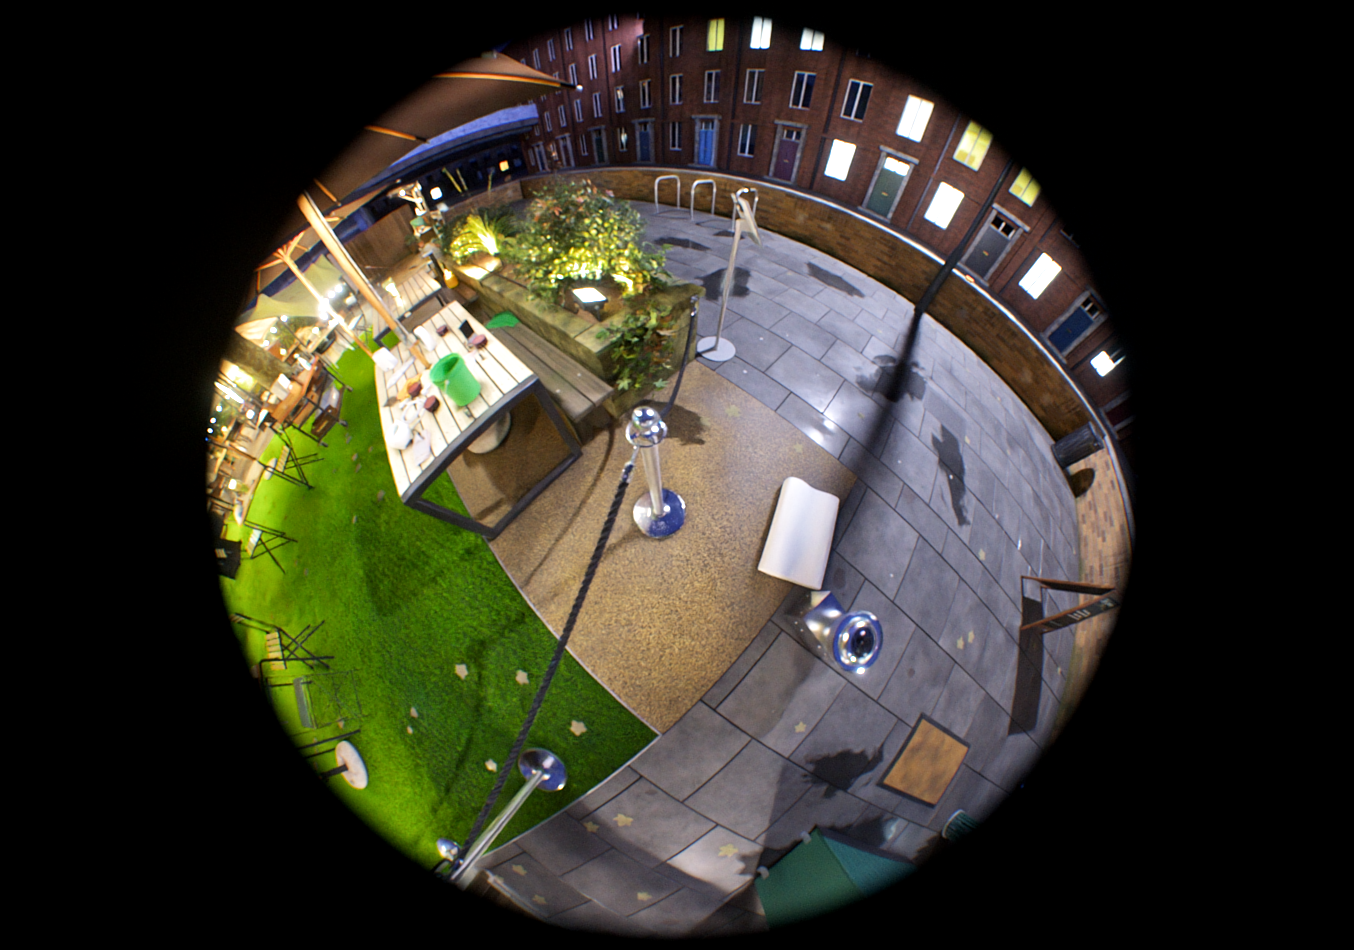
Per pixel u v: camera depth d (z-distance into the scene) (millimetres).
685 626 1316
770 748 1003
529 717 563
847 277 3098
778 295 2630
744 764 964
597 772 935
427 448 877
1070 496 1564
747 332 2282
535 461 1715
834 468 1705
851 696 1094
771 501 1608
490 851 528
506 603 1339
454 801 685
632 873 580
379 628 1153
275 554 1183
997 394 2251
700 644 1275
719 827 767
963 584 1308
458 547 1462
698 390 1962
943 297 2583
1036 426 2080
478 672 1143
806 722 1053
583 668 1213
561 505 1590
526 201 6412
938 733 857
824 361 2160
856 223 2769
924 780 705
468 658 1173
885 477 1680
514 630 1276
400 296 1773
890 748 894
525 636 1267
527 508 1577
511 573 1406
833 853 469
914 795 665
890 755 870
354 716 783
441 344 1222
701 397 1934
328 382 1830
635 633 1298
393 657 1080
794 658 1223
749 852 656
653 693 1160
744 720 1085
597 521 1553
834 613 1092
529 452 1744
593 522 1550
